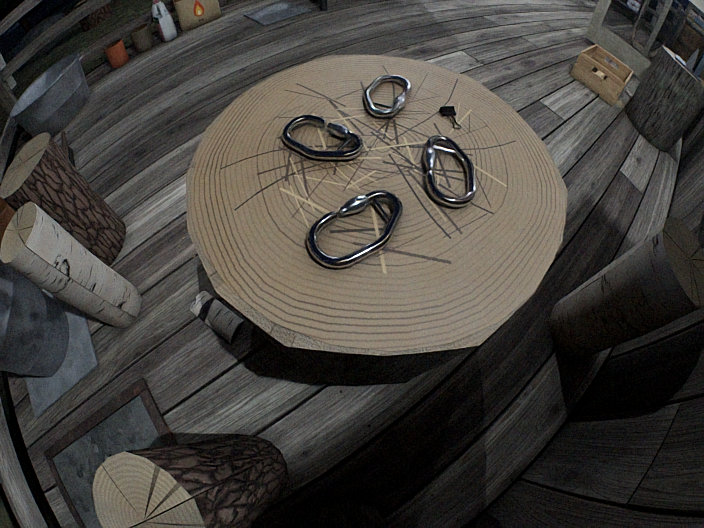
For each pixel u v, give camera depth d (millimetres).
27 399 493
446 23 1375
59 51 1831
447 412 576
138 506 182
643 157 978
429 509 480
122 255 719
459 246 291
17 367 398
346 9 1424
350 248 288
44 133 436
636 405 369
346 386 600
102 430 504
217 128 364
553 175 339
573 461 403
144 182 835
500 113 389
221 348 626
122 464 200
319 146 346
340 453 538
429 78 419
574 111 1062
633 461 266
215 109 985
